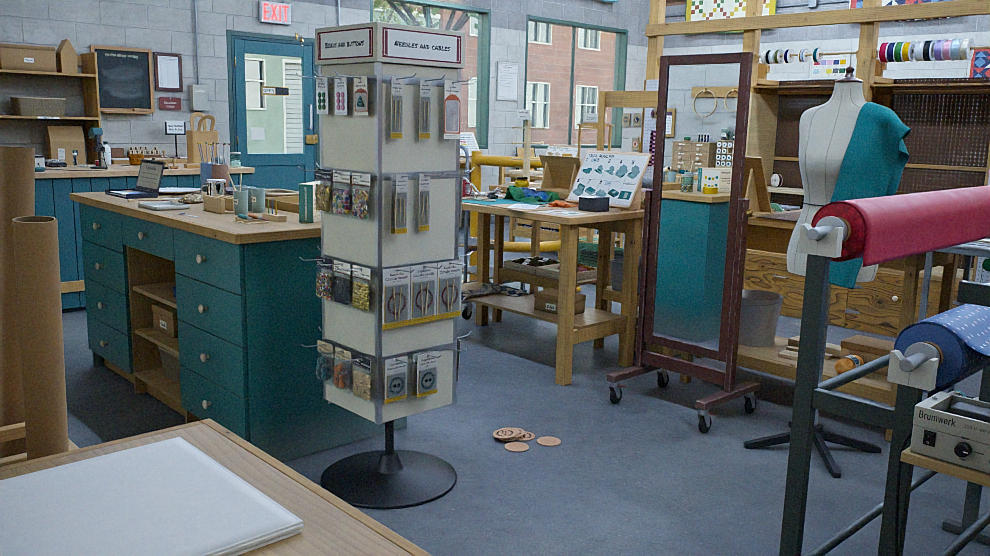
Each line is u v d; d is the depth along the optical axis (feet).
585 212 14.023
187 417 11.540
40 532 2.629
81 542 2.575
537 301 15.076
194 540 2.605
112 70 23.991
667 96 12.443
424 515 9.208
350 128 8.944
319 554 2.618
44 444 3.760
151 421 11.786
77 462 3.157
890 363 5.279
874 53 17.470
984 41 30.970
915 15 16.614
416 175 9.013
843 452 11.315
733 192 11.780
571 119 38.200
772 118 20.293
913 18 16.652
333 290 9.542
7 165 4.427
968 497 8.985
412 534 8.781
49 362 3.690
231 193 13.348
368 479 9.838
